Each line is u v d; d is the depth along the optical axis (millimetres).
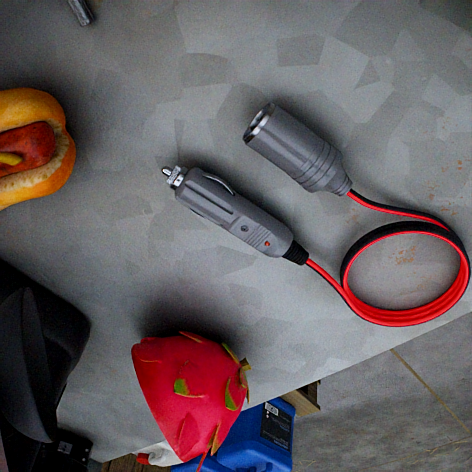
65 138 176
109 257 252
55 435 97
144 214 226
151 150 195
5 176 168
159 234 236
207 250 243
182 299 276
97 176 207
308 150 168
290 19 142
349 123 178
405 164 190
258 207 208
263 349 310
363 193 206
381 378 1621
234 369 277
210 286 265
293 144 165
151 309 286
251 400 367
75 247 247
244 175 204
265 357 317
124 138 190
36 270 264
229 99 173
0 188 164
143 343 270
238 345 309
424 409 1784
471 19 131
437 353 1478
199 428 256
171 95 172
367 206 198
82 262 256
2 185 164
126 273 262
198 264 252
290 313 278
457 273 239
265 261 246
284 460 1368
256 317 284
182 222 229
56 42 149
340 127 180
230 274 256
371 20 139
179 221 228
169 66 161
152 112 179
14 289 255
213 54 156
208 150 194
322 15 140
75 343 279
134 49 154
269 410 1428
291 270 250
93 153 196
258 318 285
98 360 341
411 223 206
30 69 158
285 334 295
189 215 225
